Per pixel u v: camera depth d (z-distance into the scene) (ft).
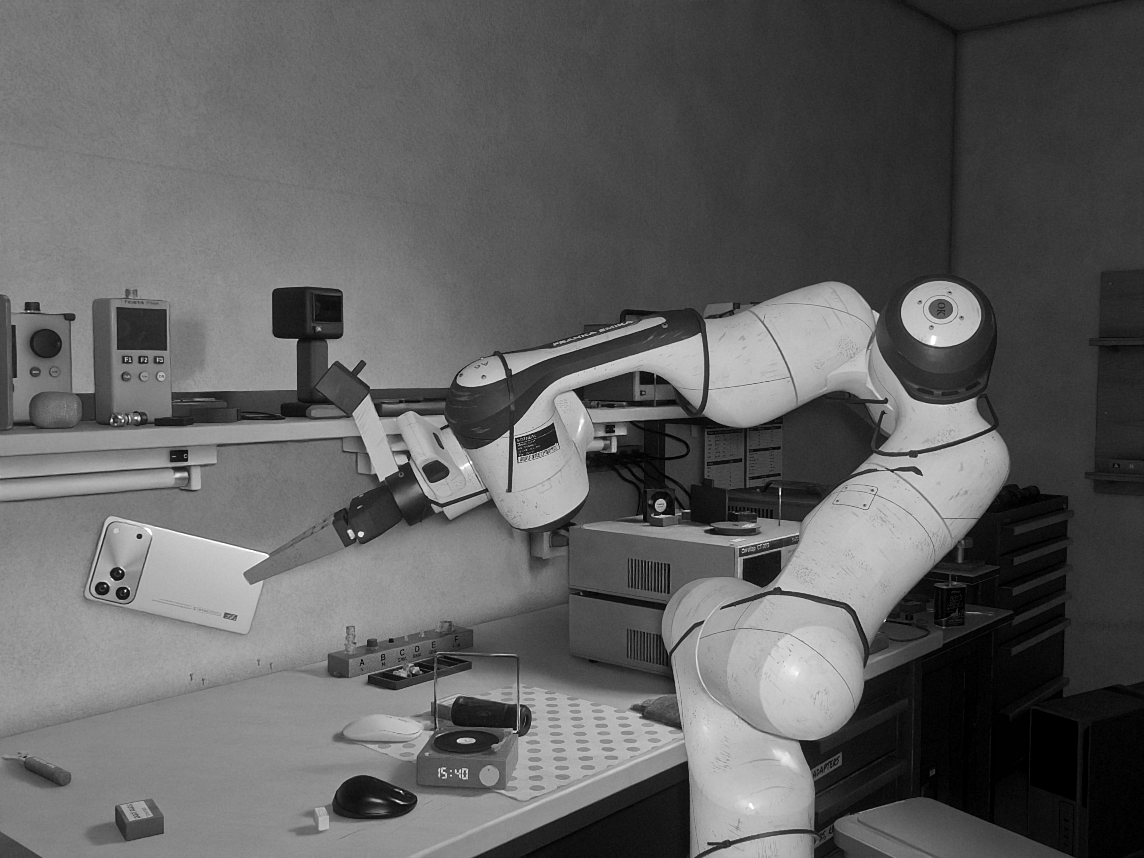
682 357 3.488
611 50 8.655
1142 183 12.197
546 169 8.163
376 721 5.379
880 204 12.153
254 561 3.814
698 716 3.336
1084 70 12.528
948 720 11.433
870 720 7.011
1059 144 12.732
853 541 3.205
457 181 7.513
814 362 3.543
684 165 9.434
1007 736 11.464
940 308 3.275
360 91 6.882
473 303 7.672
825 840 6.858
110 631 5.833
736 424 3.630
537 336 8.167
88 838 4.278
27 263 5.441
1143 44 12.134
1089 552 12.720
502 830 4.471
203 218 6.127
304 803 4.614
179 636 6.128
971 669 10.933
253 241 6.366
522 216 7.996
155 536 3.743
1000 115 13.143
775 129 10.486
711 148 9.719
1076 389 12.730
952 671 10.719
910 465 3.289
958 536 3.313
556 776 4.893
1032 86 12.896
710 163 9.718
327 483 6.821
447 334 7.505
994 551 11.046
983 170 13.298
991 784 10.185
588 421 3.831
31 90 5.422
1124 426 12.387
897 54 12.293
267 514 6.512
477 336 7.714
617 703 5.985
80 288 5.638
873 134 11.958
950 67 13.344
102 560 3.707
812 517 3.335
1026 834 11.066
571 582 6.792
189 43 6.024
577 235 8.450
